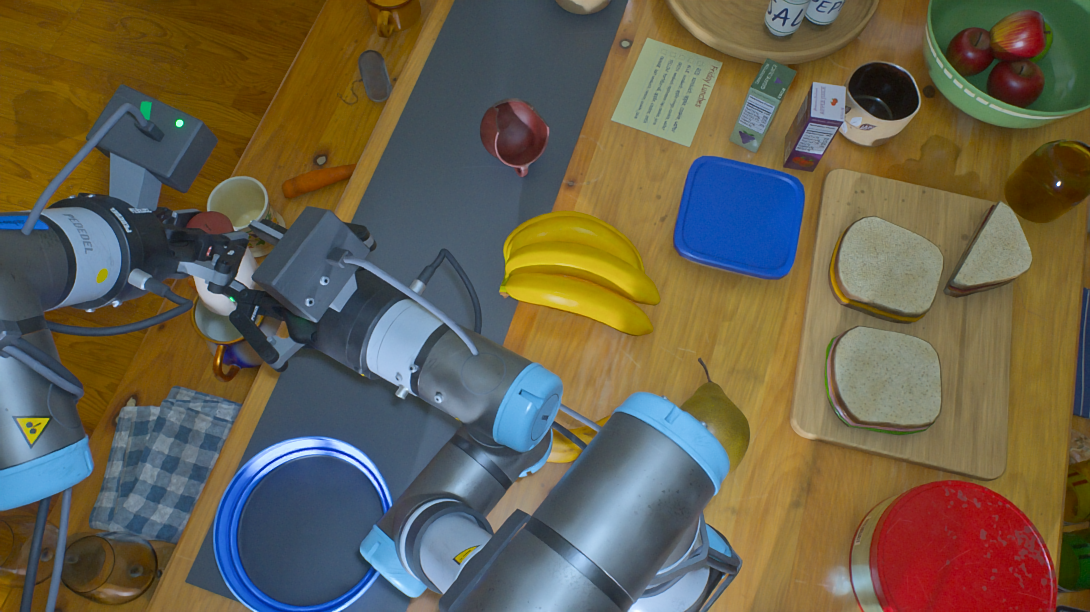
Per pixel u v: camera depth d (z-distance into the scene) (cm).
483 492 63.1
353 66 142.5
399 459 86.7
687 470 44.7
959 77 94.9
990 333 91.2
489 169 100.1
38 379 44.5
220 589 81.7
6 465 43.2
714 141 102.2
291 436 87.6
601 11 109.4
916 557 76.5
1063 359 91.8
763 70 92.7
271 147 136.2
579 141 102.0
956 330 91.3
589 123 103.0
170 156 54.1
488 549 47.2
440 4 110.0
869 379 85.6
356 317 60.1
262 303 64.5
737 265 91.1
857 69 98.9
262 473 85.0
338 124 138.0
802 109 95.2
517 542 44.8
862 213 96.7
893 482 86.5
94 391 166.4
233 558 81.6
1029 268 90.7
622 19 109.2
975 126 103.3
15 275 44.6
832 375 86.2
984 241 91.8
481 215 97.7
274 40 199.9
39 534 47.7
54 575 48.3
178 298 53.7
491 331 92.2
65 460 45.1
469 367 57.5
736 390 90.2
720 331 92.7
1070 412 89.5
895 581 75.7
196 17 202.4
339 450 86.0
